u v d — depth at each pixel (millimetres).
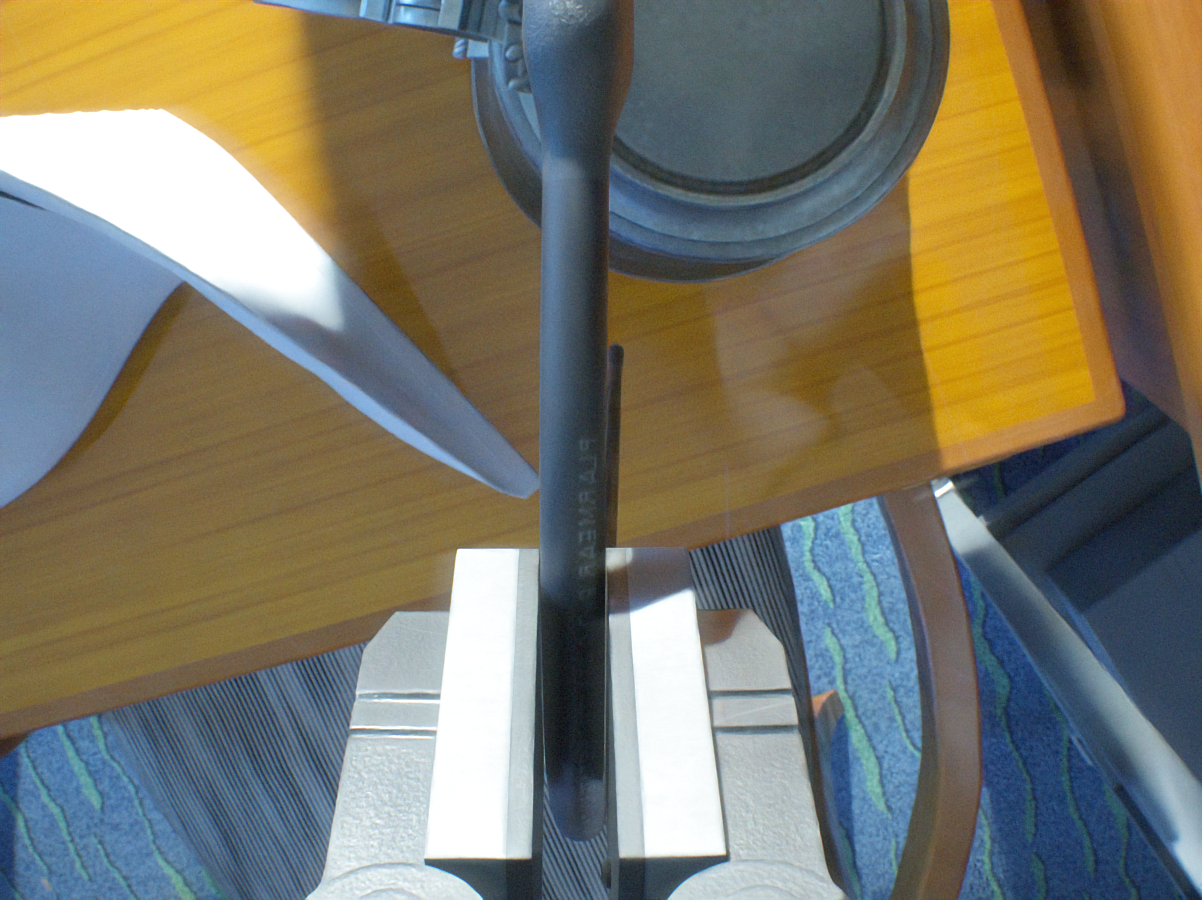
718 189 271
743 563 807
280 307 421
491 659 102
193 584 543
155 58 499
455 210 507
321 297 496
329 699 829
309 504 534
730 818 93
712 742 94
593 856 846
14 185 332
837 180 281
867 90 265
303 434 528
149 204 381
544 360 105
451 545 535
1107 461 1071
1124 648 982
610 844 106
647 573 111
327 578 540
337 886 82
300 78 499
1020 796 1355
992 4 483
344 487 532
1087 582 1011
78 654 551
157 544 540
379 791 96
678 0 263
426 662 108
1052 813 1358
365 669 107
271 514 535
